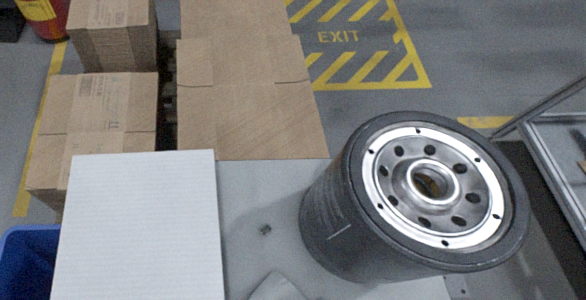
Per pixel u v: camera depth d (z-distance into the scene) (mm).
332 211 356
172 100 1564
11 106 1728
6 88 1786
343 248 365
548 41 1839
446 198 309
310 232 430
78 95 1097
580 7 1958
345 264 388
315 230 413
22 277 873
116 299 379
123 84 1114
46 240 918
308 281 461
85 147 1003
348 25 1941
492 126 1591
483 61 1783
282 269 469
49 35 1863
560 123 1342
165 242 408
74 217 427
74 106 1077
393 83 1730
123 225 420
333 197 349
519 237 286
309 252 466
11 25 2015
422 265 284
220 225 501
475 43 1847
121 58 1310
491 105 1649
